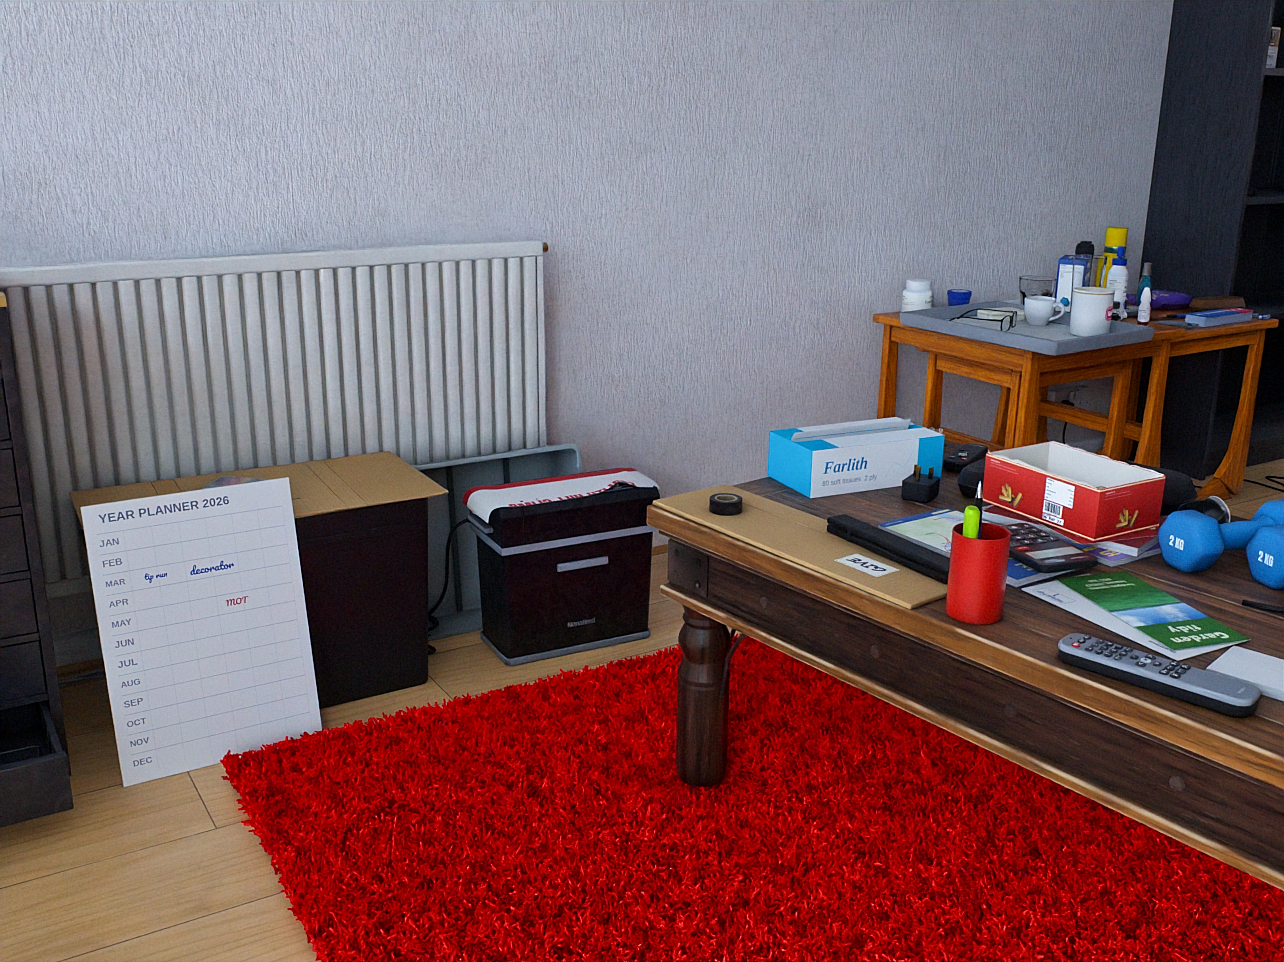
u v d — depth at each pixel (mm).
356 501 2019
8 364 1683
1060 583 1475
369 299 2241
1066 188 3245
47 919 1545
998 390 3304
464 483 2427
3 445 1705
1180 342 2967
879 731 1968
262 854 1683
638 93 2520
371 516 2023
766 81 2674
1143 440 2882
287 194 2206
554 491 2251
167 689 1864
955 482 1873
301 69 2165
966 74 2966
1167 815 1214
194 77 2078
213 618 1893
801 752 1896
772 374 2887
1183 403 3425
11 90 1944
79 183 2028
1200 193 3291
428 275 2289
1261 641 1327
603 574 2285
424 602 2123
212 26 2073
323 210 2247
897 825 1707
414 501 2056
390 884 1575
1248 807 1145
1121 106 3275
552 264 2516
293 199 2214
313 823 1703
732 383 2833
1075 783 1279
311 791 1787
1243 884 1600
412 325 2300
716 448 2856
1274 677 1218
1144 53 3270
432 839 1676
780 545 1576
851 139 2834
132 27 2011
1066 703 1269
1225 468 3208
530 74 2389
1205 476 3418
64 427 2031
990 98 3026
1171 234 3381
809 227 2835
